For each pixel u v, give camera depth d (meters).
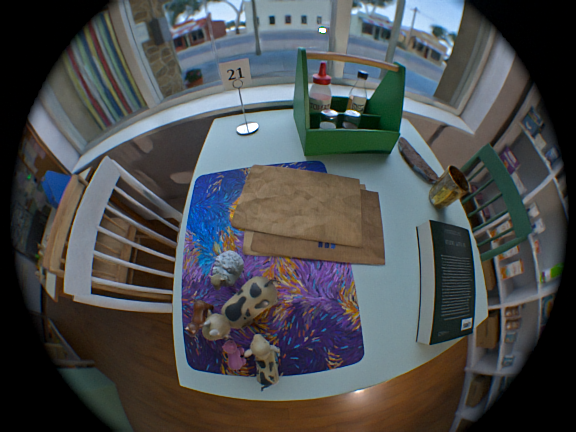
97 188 0.251
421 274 0.257
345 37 0.377
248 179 0.363
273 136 0.434
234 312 0.185
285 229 0.306
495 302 0.480
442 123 0.508
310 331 0.230
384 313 0.235
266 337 0.226
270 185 0.352
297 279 0.270
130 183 0.376
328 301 0.251
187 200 0.346
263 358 0.164
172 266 0.993
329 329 0.230
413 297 0.241
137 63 0.313
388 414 0.458
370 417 0.475
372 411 0.502
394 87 0.291
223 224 0.317
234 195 0.347
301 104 0.325
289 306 0.250
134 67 0.321
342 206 0.327
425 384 0.523
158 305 0.390
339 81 0.559
